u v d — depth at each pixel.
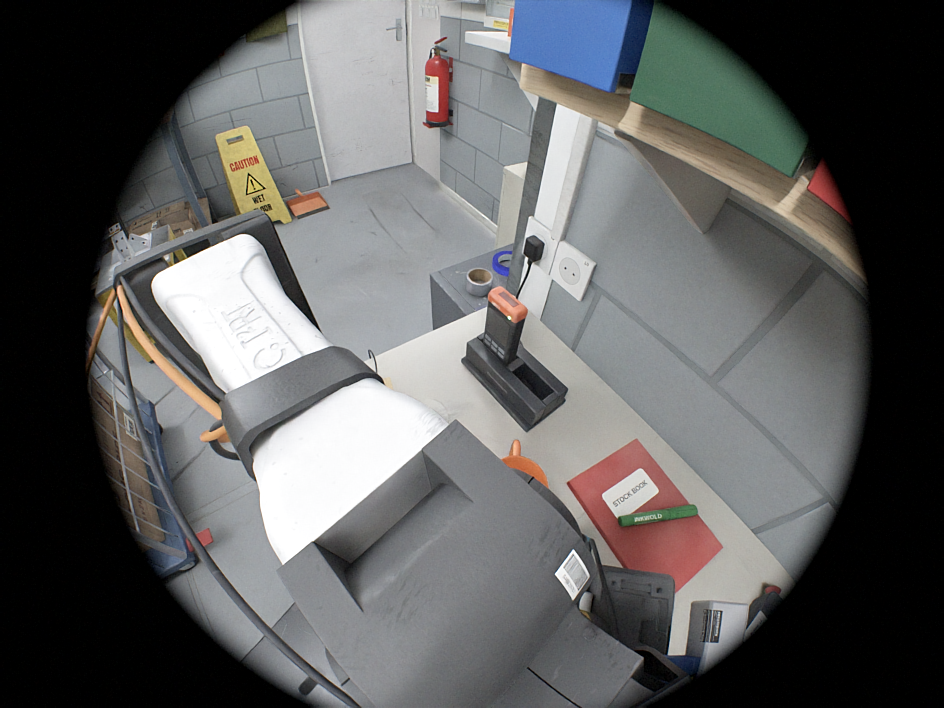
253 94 1.842
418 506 0.106
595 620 0.175
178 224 1.678
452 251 2.108
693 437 0.535
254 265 0.170
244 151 1.847
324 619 0.074
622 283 0.533
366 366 0.132
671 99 0.121
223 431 0.106
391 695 0.065
